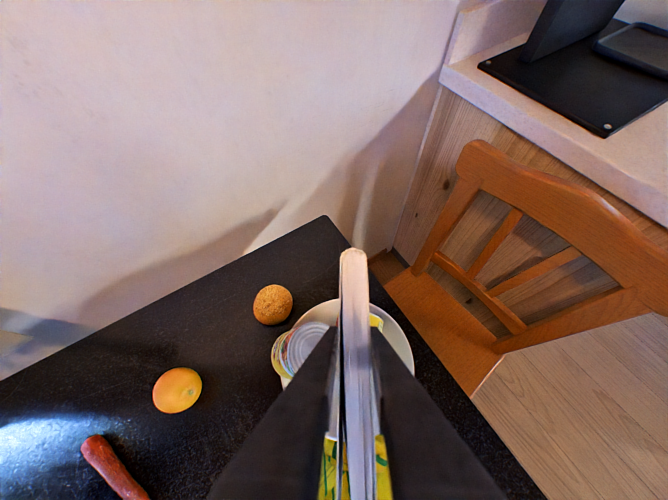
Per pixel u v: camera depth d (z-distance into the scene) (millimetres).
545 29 500
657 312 395
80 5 271
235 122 447
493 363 696
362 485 111
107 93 333
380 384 85
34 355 604
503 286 607
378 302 484
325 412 79
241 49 373
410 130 716
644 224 435
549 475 931
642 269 389
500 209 660
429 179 831
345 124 579
